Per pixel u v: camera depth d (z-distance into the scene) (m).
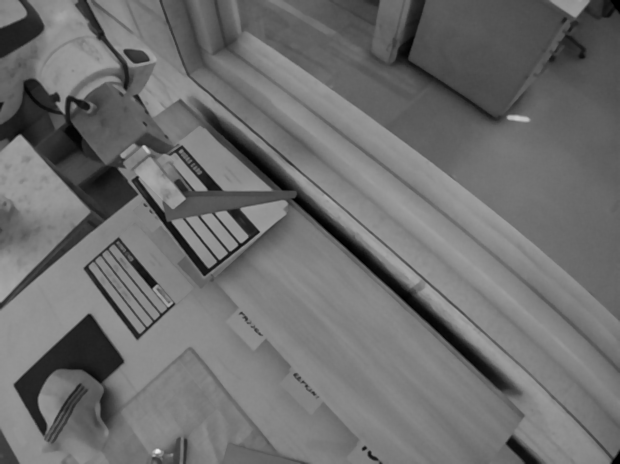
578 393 0.368
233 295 0.467
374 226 0.466
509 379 0.423
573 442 0.387
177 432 0.567
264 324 0.450
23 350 0.629
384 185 0.439
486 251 0.399
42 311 0.660
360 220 0.470
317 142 0.479
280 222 0.507
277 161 0.537
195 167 0.524
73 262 0.699
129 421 0.575
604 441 0.340
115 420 0.576
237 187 0.507
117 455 0.553
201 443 0.559
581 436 0.360
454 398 0.404
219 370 0.607
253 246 0.494
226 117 0.578
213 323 0.640
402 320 0.445
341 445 0.552
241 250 0.483
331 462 0.542
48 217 0.759
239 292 0.468
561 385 0.374
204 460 0.548
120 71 0.371
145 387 0.598
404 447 0.386
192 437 0.563
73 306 0.662
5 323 0.652
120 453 0.554
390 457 0.383
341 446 0.551
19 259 0.721
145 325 0.642
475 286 0.418
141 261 0.694
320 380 0.421
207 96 0.579
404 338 0.436
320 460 0.544
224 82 0.581
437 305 0.447
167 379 0.602
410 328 0.440
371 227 0.465
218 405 0.583
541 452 0.499
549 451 0.470
